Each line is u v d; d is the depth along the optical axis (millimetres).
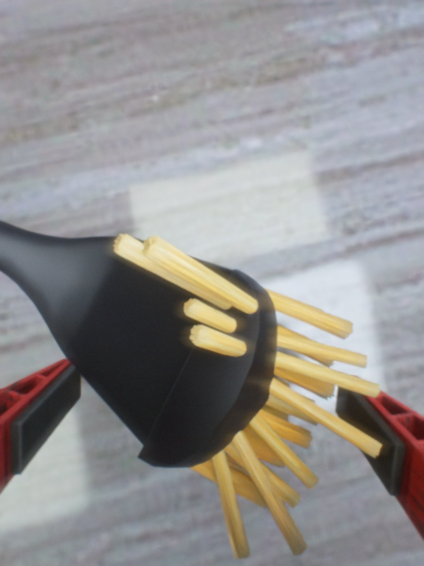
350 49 143
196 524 132
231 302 64
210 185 139
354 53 143
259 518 132
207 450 68
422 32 144
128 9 143
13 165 139
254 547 132
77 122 140
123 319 95
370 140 141
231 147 140
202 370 70
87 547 131
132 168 139
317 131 141
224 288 59
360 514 133
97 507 132
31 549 131
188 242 138
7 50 141
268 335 70
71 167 139
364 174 140
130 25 142
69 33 142
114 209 138
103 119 140
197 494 132
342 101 142
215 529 132
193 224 138
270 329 71
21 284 105
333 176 140
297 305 82
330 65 142
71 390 95
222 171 140
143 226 138
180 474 133
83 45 142
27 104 140
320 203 139
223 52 142
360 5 144
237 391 66
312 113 141
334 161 140
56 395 85
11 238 104
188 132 140
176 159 140
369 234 139
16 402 78
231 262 137
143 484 132
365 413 83
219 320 65
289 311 82
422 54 143
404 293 138
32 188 138
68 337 102
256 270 137
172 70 142
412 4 144
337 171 140
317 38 143
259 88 142
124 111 140
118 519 132
